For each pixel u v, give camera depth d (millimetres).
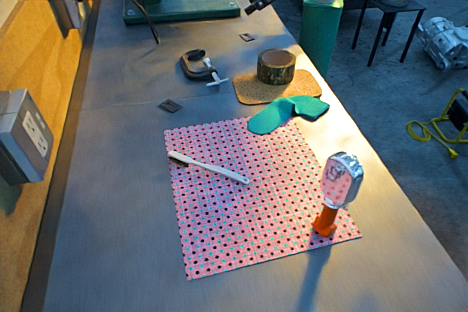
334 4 1209
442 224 1646
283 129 765
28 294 493
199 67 953
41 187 603
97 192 629
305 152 712
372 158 705
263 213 600
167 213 598
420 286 510
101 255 539
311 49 1328
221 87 884
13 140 444
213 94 862
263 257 539
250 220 589
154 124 772
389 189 646
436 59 2624
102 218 589
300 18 3344
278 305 487
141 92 862
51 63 748
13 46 582
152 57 988
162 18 1148
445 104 2353
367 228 583
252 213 599
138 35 1087
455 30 2593
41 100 663
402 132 2134
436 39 2641
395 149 2021
